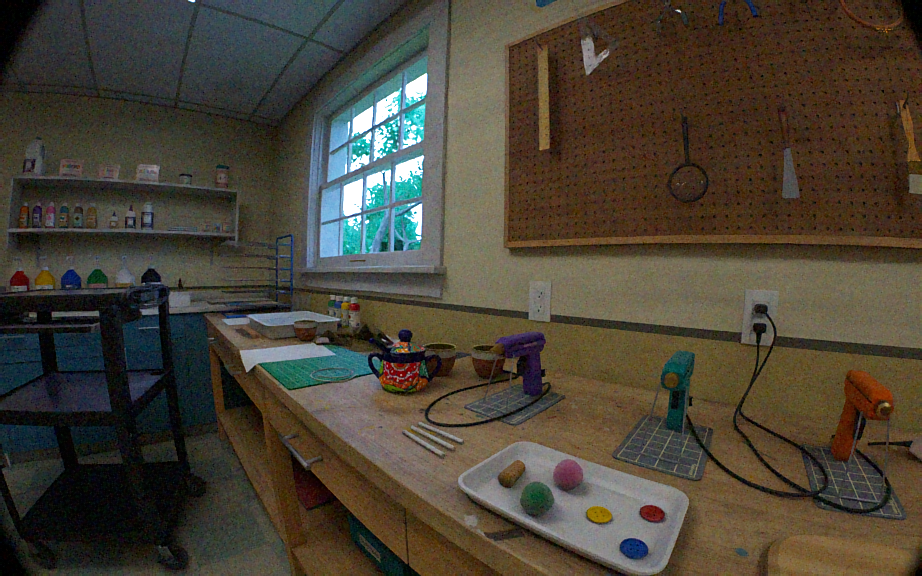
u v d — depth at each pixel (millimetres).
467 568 351
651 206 717
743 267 611
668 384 415
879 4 298
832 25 391
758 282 591
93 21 904
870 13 322
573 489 377
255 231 2620
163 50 1339
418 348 745
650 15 663
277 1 1210
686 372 438
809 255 518
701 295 674
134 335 1594
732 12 531
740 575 211
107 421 768
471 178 1117
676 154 668
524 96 929
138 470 816
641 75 699
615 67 740
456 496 371
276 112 2369
